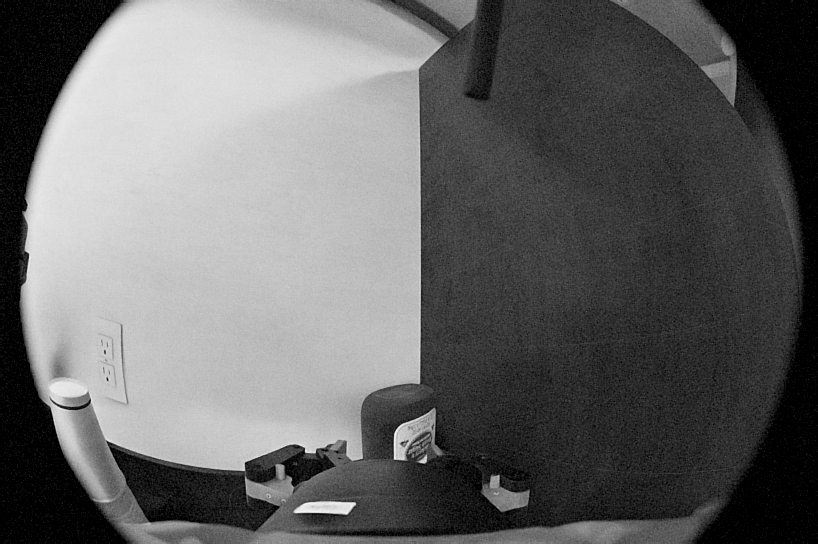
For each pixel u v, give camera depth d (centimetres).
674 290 11.7
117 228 12.5
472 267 34.5
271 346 26.4
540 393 22.0
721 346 5.7
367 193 40.7
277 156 30.8
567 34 19.1
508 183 30.7
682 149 9.7
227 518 10.5
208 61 20.5
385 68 52.0
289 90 32.9
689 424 6.1
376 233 40.4
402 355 38.8
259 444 21.1
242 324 24.5
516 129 29.8
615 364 15.8
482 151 35.5
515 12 27.7
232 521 10.5
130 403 9.7
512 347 26.7
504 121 31.8
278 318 27.8
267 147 29.8
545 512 14.5
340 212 36.7
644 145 14.0
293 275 30.3
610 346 16.8
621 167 16.9
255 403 22.8
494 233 31.9
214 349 21.2
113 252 12.0
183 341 18.5
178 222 20.1
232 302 24.2
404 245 43.7
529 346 24.8
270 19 29.0
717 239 7.3
